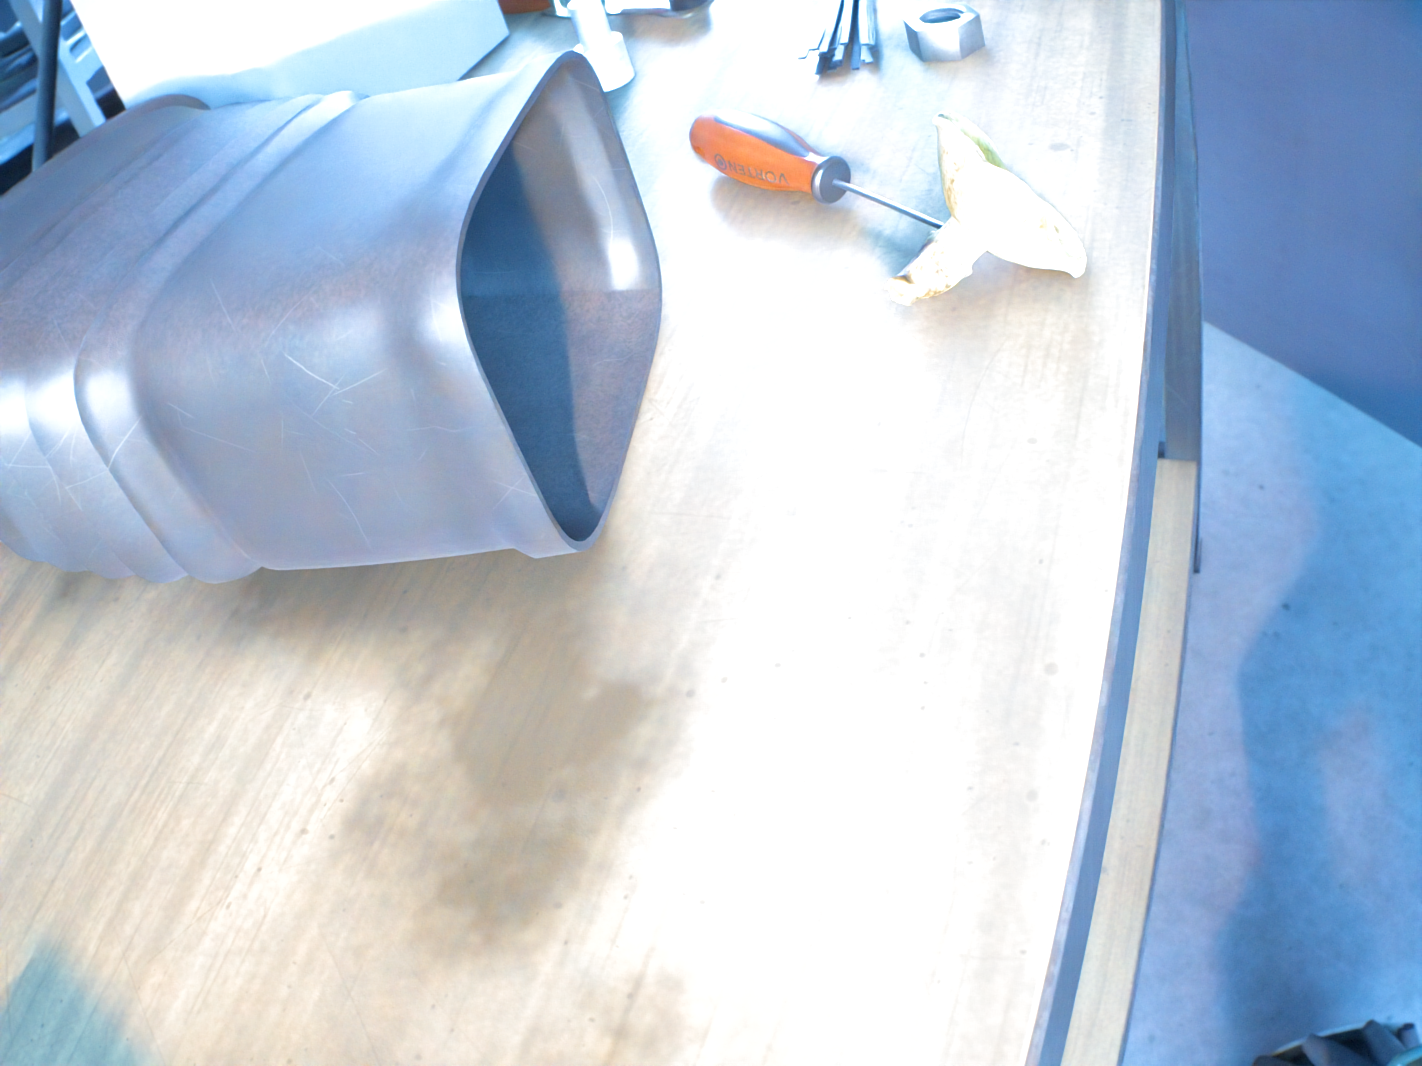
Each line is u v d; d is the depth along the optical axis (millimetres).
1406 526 1090
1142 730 864
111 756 325
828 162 401
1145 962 887
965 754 255
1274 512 1152
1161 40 463
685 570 314
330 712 313
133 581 381
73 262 325
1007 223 334
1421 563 1055
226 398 279
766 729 274
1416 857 865
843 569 300
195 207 317
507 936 253
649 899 251
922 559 296
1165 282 406
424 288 255
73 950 278
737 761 270
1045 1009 215
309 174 311
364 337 264
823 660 283
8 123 1343
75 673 357
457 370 263
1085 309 344
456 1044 237
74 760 329
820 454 331
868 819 251
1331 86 978
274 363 271
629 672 296
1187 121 787
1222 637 1072
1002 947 223
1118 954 752
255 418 282
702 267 412
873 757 261
